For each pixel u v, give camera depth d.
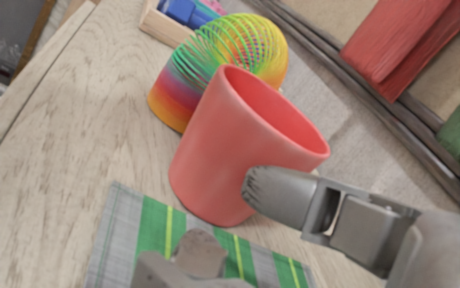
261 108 0.306
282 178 0.137
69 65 0.309
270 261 0.264
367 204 0.112
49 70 0.281
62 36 0.349
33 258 0.148
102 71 0.343
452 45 0.442
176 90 0.329
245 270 0.237
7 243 0.144
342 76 0.590
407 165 0.436
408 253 0.073
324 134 0.601
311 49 0.708
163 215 0.229
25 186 0.177
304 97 0.696
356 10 0.668
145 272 0.071
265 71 0.375
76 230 0.178
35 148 0.203
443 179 0.363
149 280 0.070
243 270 0.236
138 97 0.350
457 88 0.412
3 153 0.182
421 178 0.410
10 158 0.183
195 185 0.245
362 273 0.357
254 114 0.207
